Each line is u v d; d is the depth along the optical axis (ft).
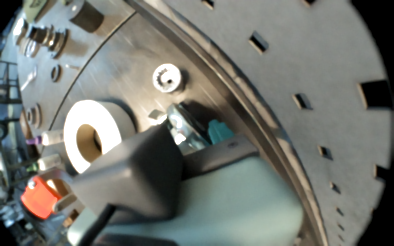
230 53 0.263
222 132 0.313
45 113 1.041
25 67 1.075
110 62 0.729
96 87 0.760
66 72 0.936
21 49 0.979
